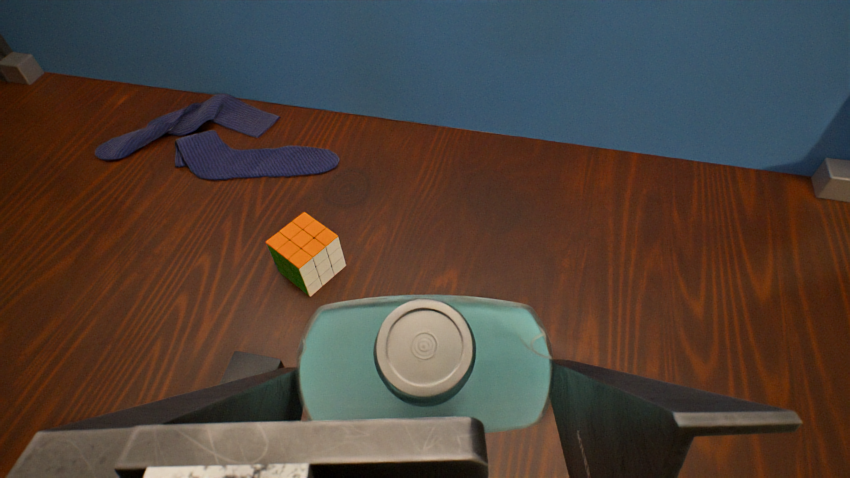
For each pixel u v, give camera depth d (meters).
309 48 0.727
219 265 0.630
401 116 0.778
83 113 0.828
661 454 0.088
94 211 0.694
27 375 0.550
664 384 0.114
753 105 0.626
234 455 0.075
